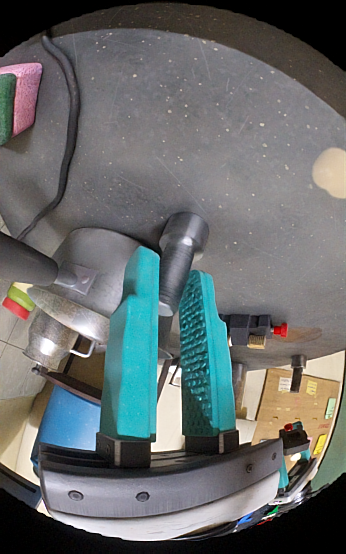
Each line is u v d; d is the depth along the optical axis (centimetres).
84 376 73.5
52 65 6.4
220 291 21.0
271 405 81.7
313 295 16.4
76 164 13.1
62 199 16.7
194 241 13.2
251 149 9.0
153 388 7.4
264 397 83.1
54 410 43.4
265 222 12.5
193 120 8.7
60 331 35.7
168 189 13.0
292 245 13.1
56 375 51.1
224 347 10.5
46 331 34.3
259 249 14.6
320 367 99.3
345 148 6.3
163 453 8.0
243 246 14.9
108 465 5.5
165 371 51.3
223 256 16.6
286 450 17.7
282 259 14.5
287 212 11.2
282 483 14.9
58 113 9.6
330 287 14.7
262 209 11.8
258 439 72.3
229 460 5.8
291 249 13.4
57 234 21.9
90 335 26.0
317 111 5.7
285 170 9.1
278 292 18.0
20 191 17.3
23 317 26.8
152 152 11.0
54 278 11.3
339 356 106.5
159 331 17.4
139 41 5.3
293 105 6.1
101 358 78.5
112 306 14.7
